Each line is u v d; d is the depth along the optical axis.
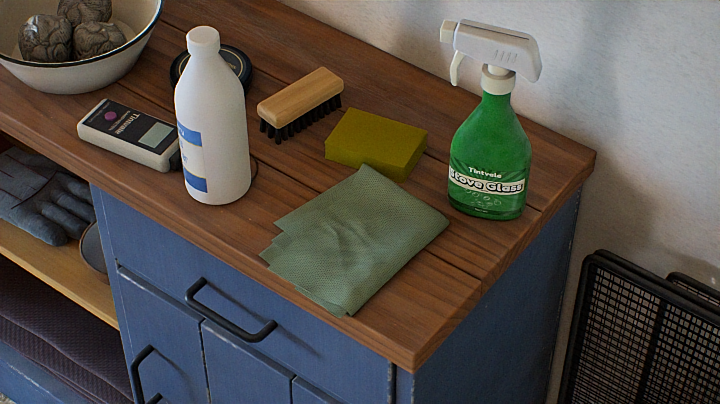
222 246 1.331
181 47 1.550
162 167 1.388
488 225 1.344
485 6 1.404
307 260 1.300
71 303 2.068
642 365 1.593
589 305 1.498
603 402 1.686
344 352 1.324
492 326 1.414
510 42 1.202
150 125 1.416
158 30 1.573
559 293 1.571
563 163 1.409
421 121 1.457
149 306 1.546
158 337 1.582
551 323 1.600
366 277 1.276
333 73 1.457
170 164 1.390
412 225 1.325
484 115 1.266
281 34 1.568
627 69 1.331
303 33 1.569
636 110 1.356
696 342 1.404
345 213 1.347
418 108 1.473
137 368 1.598
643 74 1.322
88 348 1.985
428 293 1.279
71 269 1.752
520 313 1.477
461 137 1.295
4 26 1.534
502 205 1.328
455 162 1.312
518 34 1.210
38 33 1.453
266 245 1.325
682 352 1.426
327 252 1.306
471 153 1.293
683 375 1.466
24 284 2.088
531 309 1.505
